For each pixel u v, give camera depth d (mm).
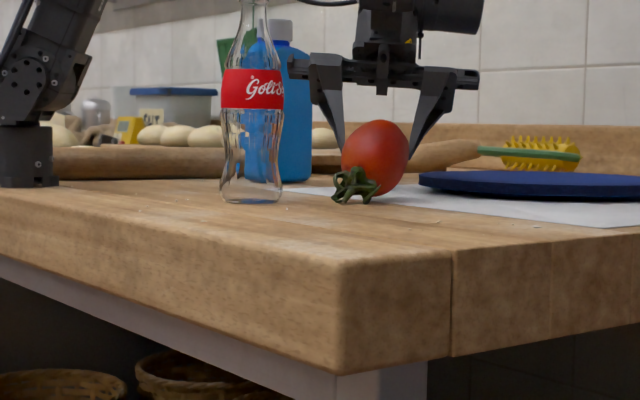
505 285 541
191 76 2191
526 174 993
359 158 783
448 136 1501
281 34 1015
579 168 1302
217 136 1378
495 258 534
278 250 512
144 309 774
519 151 1212
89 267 710
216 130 1385
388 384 547
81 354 1523
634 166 1233
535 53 1386
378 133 790
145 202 773
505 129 1406
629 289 612
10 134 900
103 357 1547
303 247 510
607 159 1265
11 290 1446
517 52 1413
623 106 1270
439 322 511
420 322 503
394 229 605
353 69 863
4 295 1441
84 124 2354
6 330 1447
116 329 1556
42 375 1400
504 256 538
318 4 1035
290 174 1030
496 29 1444
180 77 2233
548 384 1391
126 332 1568
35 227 796
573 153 1228
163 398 1371
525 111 1405
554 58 1359
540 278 558
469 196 887
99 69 2591
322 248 508
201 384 1342
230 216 670
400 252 497
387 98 1650
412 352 501
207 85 2135
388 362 492
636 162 1230
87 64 947
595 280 590
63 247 749
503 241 552
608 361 1306
